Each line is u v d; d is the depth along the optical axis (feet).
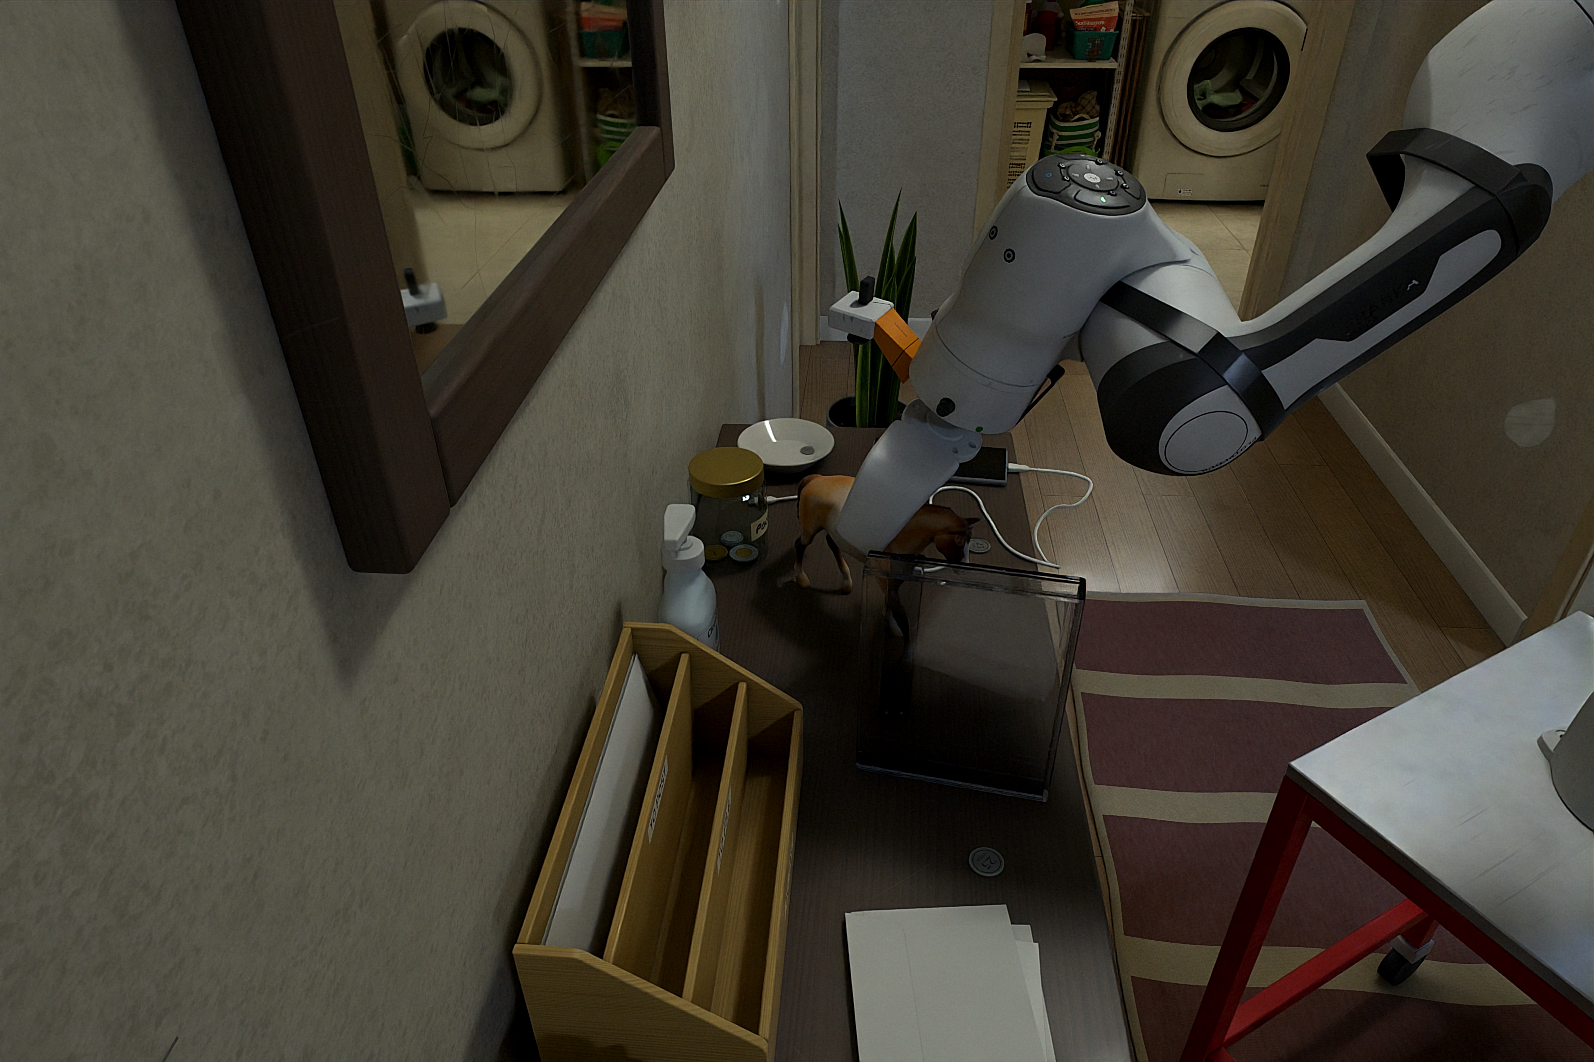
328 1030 1.253
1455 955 4.994
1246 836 5.599
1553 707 3.331
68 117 0.801
